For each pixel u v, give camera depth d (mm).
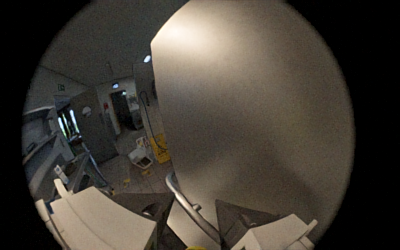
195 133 118
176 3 307
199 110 97
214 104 78
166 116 174
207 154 113
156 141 1870
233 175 88
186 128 131
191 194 239
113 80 2871
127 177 1578
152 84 1353
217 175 111
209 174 125
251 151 64
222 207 63
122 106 5861
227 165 91
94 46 515
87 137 1586
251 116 55
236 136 72
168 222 302
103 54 895
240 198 88
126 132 3922
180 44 74
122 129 4453
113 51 994
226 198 111
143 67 1215
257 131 55
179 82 104
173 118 152
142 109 1493
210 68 64
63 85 547
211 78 69
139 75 1237
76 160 655
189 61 77
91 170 1661
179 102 121
